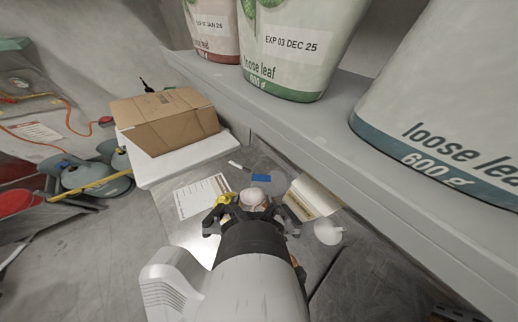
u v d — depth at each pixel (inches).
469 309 12.26
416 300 13.73
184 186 20.99
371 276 14.27
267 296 2.74
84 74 31.02
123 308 32.35
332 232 16.08
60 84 29.93
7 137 30.59
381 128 3.51
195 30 8.05
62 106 32.11
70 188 37.56
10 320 29.52
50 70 27.77
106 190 43.55
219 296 2.85
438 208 2.76
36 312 30.72
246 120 5.40
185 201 19.36
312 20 3.45
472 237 2.40
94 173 39.61
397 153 3.47
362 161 3.54
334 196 11.73
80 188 36.06
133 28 30.38
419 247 2.57
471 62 1.99
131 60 33.97
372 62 8.56
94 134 40.52
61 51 26.92
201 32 7.76
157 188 20.50
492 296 2.02
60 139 36.64
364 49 8.51
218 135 29.61
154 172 22.37
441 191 3.04
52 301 32.14
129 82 36.80
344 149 3.81
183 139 25.14
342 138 4.15
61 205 36.49
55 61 27.35
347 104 5.77
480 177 2.61
